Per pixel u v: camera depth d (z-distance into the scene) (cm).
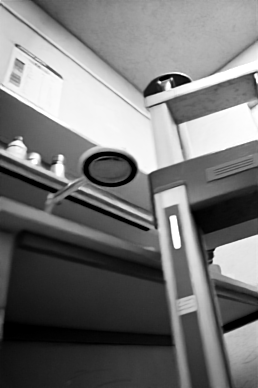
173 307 63.8
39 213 65.0
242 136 242.6
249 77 98.2
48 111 173.0
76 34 232.4
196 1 234.7
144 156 239.1
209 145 259.6
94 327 125.5
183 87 99.2
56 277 84.5
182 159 96.6
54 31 213.6
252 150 81.6
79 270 84.4
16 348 106.7
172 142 88.8
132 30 240.4
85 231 73.3
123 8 226.2
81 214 143.5
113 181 100.5
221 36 261.9
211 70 285.8
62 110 184.0
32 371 107.6
